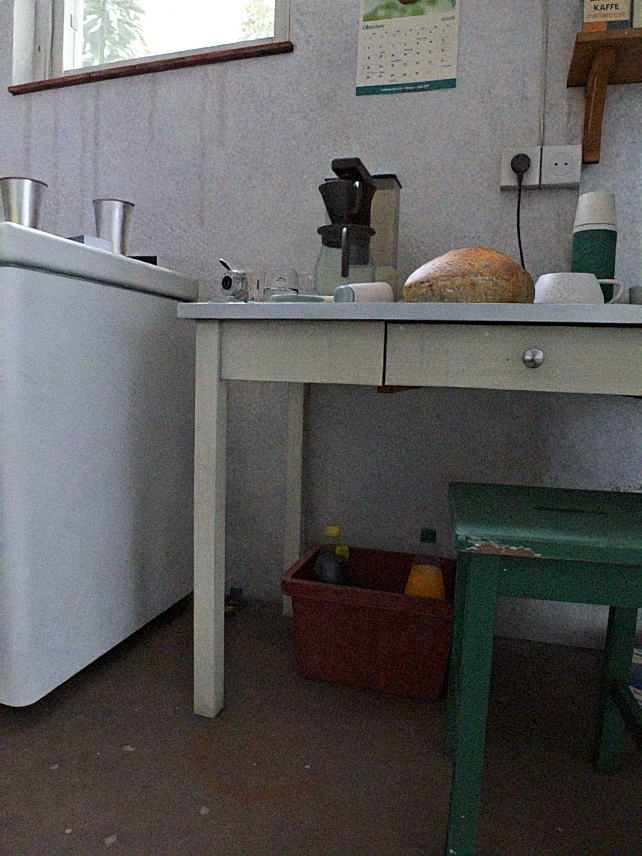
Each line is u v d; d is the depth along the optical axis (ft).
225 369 3.287
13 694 3.229
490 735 3.388
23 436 3.123
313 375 3.138
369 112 4.636
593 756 3.122
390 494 4.873
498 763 3.136
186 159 5.144
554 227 4.314
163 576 4.581
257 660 4.211
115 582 3.984
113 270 3.760
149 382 4.241
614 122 4.124
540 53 4.223
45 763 3.006
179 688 3.801
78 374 3.509
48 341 3.252
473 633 2.299
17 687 3.226
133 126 5.271
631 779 3.000
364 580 4.524
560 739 3.352
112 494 3.901
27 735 3.230
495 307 2.718
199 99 5.056
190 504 4.933
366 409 4.868
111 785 2.873
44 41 5.798
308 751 3.209
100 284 3.737
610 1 3.798
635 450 4.288
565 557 2.139
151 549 4.396
